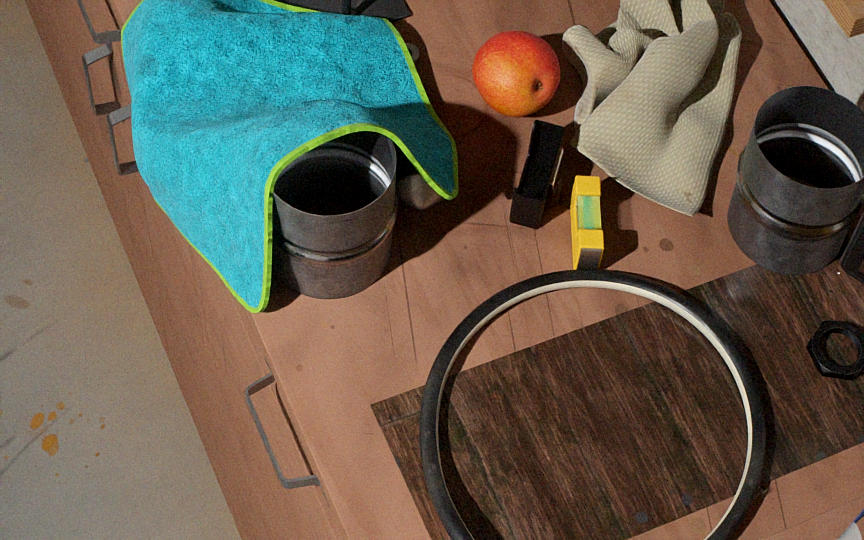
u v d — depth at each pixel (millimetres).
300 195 1394
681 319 1337
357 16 1443
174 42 1410
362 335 1341
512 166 1407
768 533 1259
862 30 1023
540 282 1341
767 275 1353
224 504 2264
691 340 1329
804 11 1448
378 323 1345
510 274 1362
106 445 2306
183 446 2302
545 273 1362
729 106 1423
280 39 1413
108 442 2307
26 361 2365
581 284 1345
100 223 2459
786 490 1274
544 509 1270
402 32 1471
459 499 1276
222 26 1409
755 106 1430
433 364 1313
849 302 1341
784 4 1479
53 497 2274
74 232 2454
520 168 1406
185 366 2101
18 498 2275
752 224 1328
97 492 2276
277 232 1303
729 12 1477
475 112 1432
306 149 1252
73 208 2472
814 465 1282
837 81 1438
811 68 1448
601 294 1352
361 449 1299
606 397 1309
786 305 1341
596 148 1389
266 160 1261
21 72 2584
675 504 1269
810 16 1441
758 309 1340
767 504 1270
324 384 1323
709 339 1321
